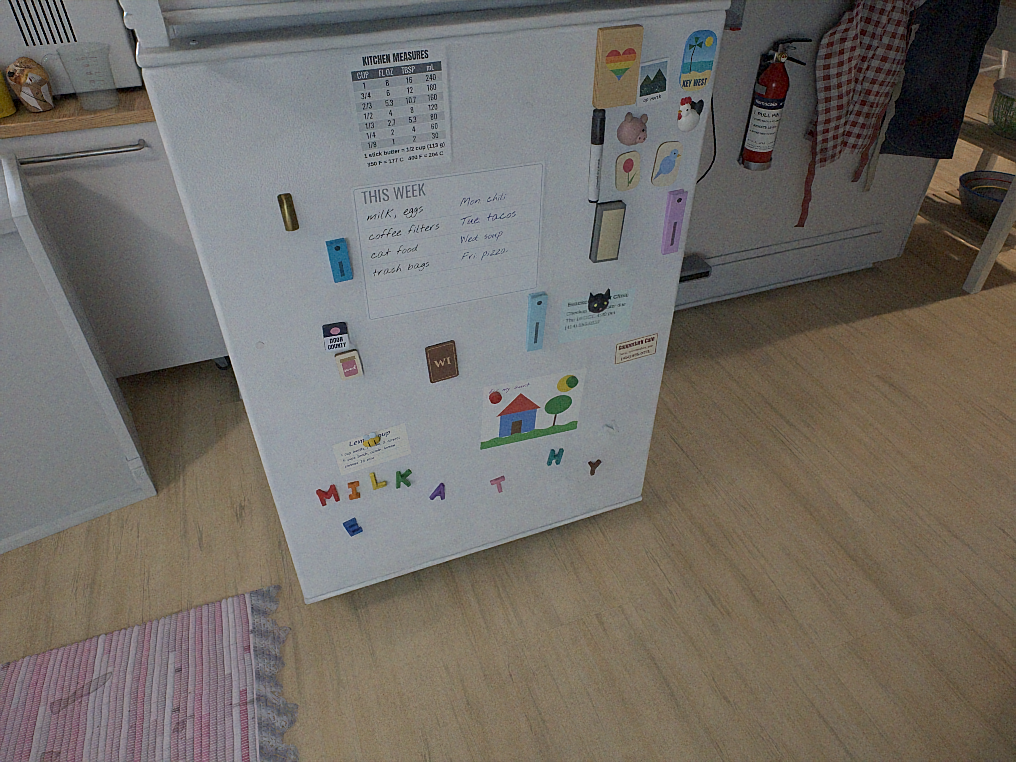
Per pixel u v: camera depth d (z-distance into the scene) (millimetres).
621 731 1330
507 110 955
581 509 1563
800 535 1682
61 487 1654
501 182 1015
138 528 1702
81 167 1669
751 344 2268
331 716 1353
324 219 954
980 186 2582
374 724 1341
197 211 888
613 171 1073
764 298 2476
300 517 1268
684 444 1919
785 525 1705
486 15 904
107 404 1585
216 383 2123
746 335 2306
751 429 1964
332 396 1134
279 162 888
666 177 1110
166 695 1377
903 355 2222
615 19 934
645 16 947
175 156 841
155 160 1715
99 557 1637
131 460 1689
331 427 1171
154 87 792
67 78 1660
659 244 1191
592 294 1193
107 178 1702
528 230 1079
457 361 1184
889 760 1289
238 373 1049
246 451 1902
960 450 1899
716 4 972
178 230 1833
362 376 1132
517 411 1306
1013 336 2299
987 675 1413
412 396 1194
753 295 2491
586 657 1444
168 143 831
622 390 1377
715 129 2069
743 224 2327
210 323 2019
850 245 2540
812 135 2162
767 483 1809
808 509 1743
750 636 1480
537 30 909
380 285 1043
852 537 1677
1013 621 1505
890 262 2665
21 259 1353
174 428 1972
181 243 1856
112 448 1669
